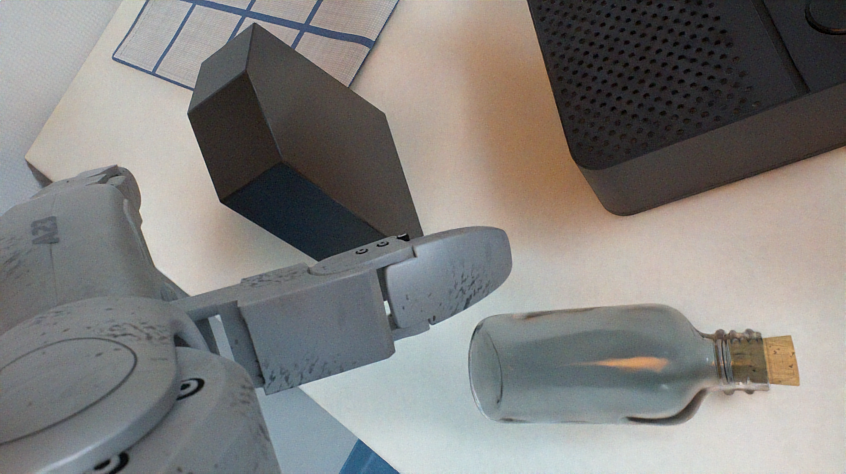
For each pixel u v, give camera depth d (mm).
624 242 246
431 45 333
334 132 258
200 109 224
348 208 234
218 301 160
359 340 163
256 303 154
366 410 276
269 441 106
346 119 277
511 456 239
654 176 220
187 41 441
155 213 400
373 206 255
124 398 90
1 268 146
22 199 526
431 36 335
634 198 233
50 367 96
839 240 211
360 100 305
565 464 229
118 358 99
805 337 206
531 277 260
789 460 197
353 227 243
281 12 399
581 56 230
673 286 232
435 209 295
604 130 215
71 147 478
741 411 208
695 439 212
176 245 379
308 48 373
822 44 190
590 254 251
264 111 214
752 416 206
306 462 971
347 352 163
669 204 243
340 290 158
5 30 473
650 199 236
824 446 194
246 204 221
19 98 497
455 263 176
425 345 273
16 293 141
